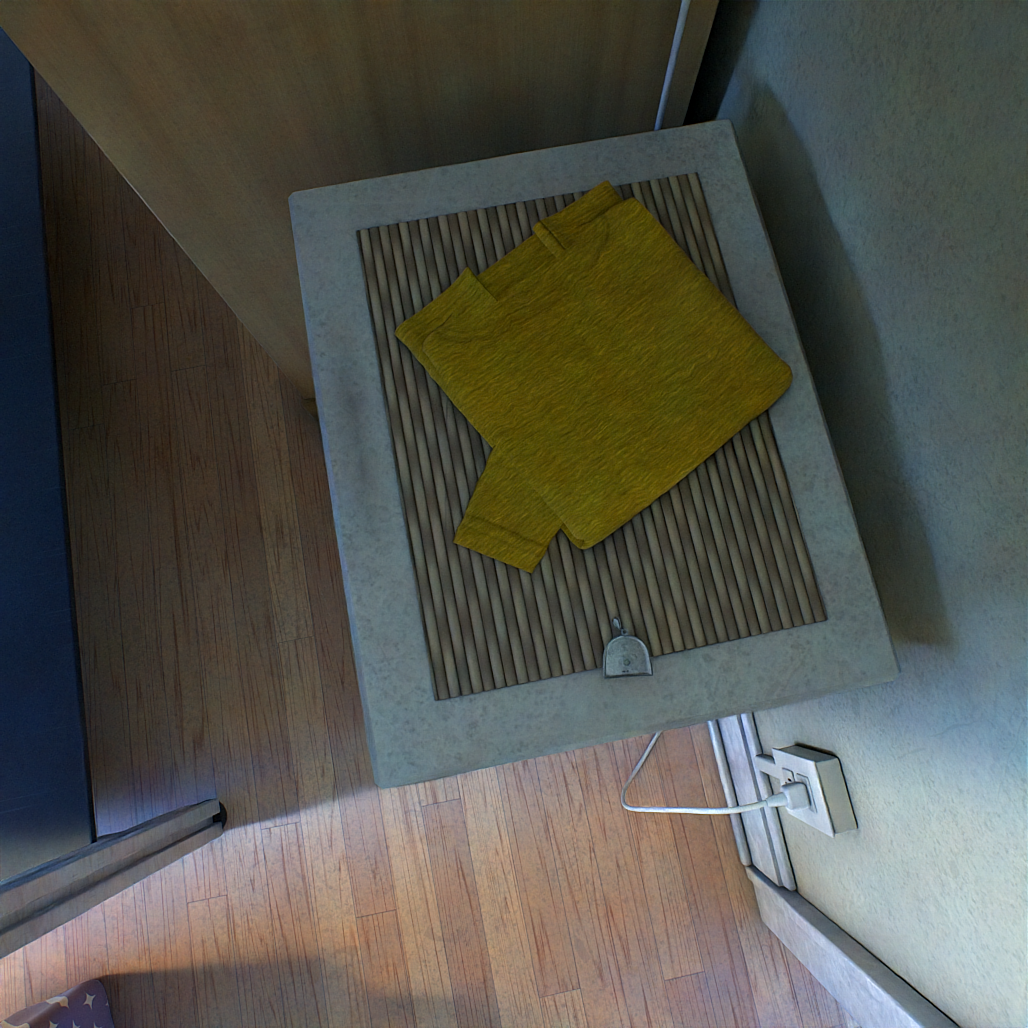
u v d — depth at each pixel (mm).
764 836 894
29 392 878
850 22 430
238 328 1154
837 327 517
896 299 440
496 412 456
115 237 1188
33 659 810
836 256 499
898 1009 578
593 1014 946
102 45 456
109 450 1109
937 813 509
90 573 1068
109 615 1055
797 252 553
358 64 509
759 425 468
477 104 567
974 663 434
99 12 435
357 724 1024
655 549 450
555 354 466
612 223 488
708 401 454
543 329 472
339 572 1071
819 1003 950
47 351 890
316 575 1069
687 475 461
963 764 465
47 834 770
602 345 469
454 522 453
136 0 432
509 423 455
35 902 618
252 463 1106
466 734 428
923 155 390
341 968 956
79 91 484
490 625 440
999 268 352
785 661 438
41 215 933
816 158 498
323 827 994
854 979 674
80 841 769
